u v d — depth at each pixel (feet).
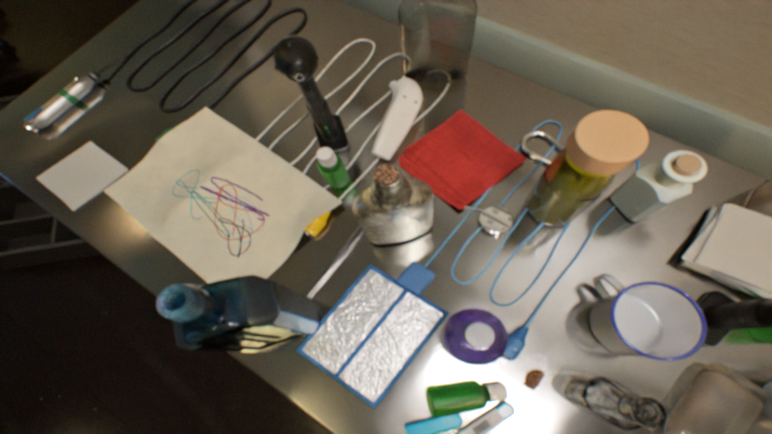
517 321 1.683
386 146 1.948
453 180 1.927
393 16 2.495
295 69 1.498
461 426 1.564
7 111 2.376
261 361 1.724
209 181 2.021
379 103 2.144
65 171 2.165
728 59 1.662
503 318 1.693
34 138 2.283
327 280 1.824
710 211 1.739
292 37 1.559
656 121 2.047
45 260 4.990
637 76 1.973
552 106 2.037
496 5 2.084
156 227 1.968
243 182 2.038
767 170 1.924
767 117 1.780
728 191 1.795
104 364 4.558
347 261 1.847
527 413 1.558
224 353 4.475
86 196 2.094
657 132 1.937
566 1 1.846
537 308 1.672
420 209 1.493
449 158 1.971
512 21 2.113
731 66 1.680
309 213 1.901
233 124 2.186
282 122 2.160
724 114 1.861
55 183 2.143
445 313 1.710
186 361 4.483
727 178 1.817
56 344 4.696
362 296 1.768
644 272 1.705
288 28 2.400
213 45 2.408
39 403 4.471
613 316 1.416
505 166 1.913
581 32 1.939
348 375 1.656
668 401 1.528
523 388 1.591
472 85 2.129
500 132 2.012
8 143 2.288
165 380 4.431
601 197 1.841
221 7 2.517
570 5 1.852
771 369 1.533
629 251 1.742
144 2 2.600
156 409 4.330
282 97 2.220
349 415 1.616
